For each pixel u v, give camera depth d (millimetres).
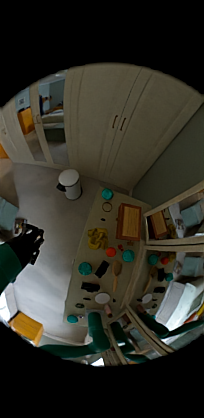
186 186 398
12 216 931
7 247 94
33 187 1248
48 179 1351
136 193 1251
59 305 824
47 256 1043
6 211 777
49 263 1021
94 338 140
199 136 237
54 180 1371
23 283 765
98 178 1508
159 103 259
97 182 1528
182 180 436
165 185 618
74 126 629
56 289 919
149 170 993
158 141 621
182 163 440
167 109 281
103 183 1547
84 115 506
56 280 968
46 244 1088
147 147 728
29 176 1276
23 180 1225
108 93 274
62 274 1022
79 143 855
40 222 1146
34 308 631
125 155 911
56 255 1082
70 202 1335
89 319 305
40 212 1183
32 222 1111
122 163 1038
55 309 770
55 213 1238
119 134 676
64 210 1282
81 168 1293
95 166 1197
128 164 1027
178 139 466
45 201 1246
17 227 981
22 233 160
